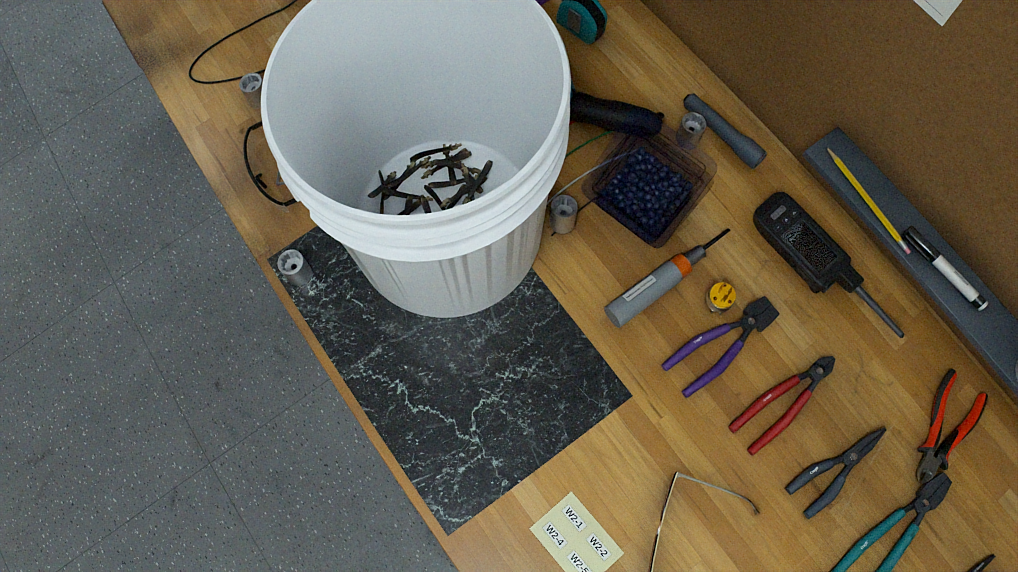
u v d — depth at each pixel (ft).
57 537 5.697
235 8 3.837
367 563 5.631
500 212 2.219
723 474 2.965
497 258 2.678
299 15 2.343
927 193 2.819
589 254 3.305
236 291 6.424
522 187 2.239
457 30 2.720
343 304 3.240
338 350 3.169
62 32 7.513
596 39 3.665
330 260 3.313
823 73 2.950
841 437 3.004
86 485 5.846
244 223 3.387
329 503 5.793
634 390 3.092
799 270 3.181
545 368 3.129
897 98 2.672
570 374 3.118
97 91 7.217
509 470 2.986
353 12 2.520
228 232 6.623
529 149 3.137
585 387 3.098
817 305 3.206
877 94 2.752
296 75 2.466
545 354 3.150
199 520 5.749
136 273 6.501
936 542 2.843
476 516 2.927
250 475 5.873
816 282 3.126
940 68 2.411
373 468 5.885
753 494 2.934
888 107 2.741
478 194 3.377
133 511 5.773
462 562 2.866
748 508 2.915
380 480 5.852
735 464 2.977
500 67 2.820
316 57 2.539
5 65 7.385
